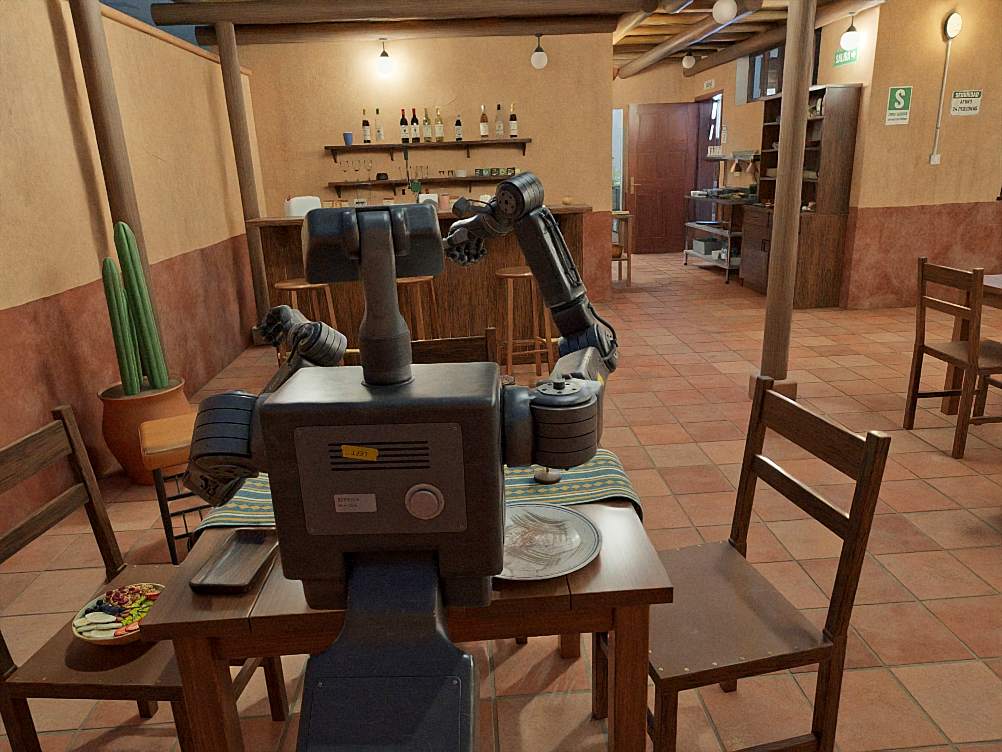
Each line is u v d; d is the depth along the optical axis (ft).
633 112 32.897
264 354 18.598
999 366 10.328
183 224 15.334
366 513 2.784
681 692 6.313
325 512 2.787
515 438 2.871
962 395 10.542
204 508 9.402
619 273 27.511
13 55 9.727
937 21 18.796
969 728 5.801
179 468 11.120
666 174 33.852
